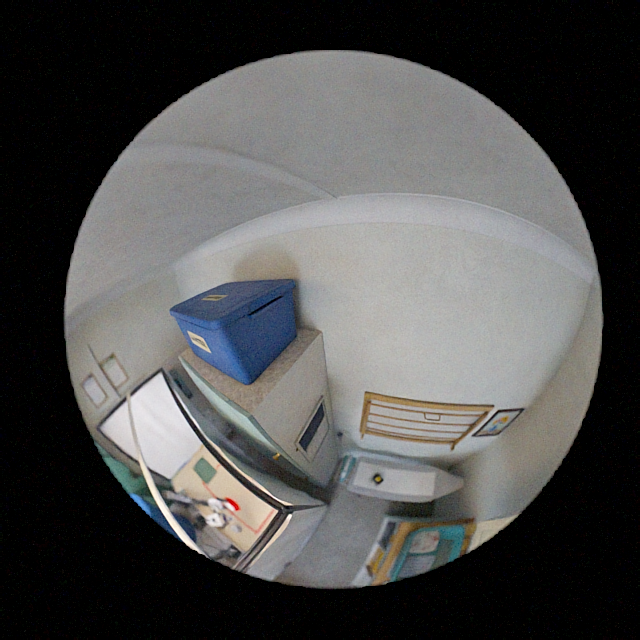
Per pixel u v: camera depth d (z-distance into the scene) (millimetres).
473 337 447
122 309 635
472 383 516
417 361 585
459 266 381
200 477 695
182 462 737
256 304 392
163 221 178
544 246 173
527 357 345
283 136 93
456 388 561
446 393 593
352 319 616
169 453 639
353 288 558
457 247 360
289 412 507
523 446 278
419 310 498
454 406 582
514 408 441
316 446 774
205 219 306
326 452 1025
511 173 60
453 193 226
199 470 761
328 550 451
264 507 629
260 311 410
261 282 585
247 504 615
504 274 313
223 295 475
